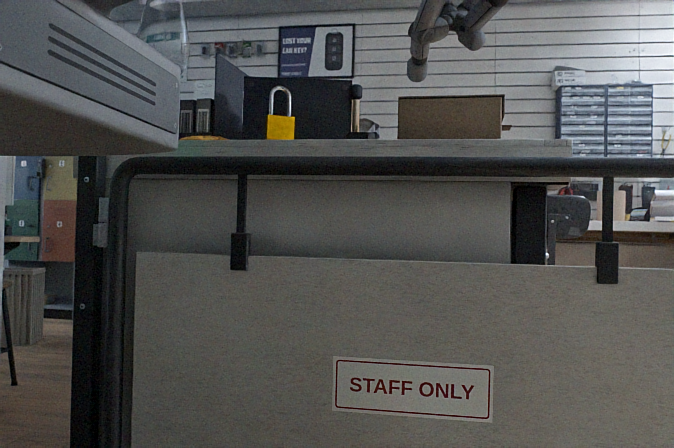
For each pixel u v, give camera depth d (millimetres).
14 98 320
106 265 827
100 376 824
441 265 709
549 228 3203
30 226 4284
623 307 671
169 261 771
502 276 696
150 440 770
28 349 3196
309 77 4423
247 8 4403
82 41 368
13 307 3292
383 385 717
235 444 749
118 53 412
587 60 4083
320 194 774
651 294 666
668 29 3992
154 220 815
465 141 741
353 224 765
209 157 762
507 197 732
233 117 999
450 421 702
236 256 752
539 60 4141
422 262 713
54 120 383
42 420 2017
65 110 358
